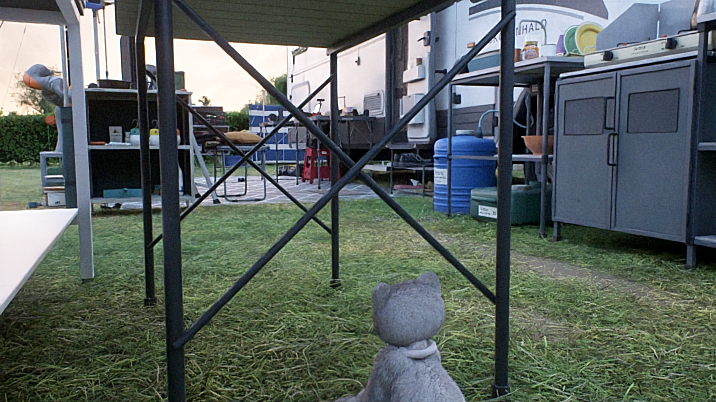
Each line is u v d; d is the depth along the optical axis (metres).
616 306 1.474
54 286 1.767
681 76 1.917
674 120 1.943
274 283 1.810
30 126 10.919
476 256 2.216
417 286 0.876
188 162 3.863
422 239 2.580
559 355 1.170
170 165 0.741
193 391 0.979
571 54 2.541
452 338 1.240
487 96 4.108
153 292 1.530
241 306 1.546
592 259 2.139
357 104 6.386
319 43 1.611
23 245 1.137
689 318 1.438
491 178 3.529
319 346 1.240
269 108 12.121
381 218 3.312
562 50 3.076
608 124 2.202
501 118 0.921
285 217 3.386
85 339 1.249
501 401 0.956
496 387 0.957
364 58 6.153
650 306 1.534
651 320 1.417
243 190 5.586
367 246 2.385
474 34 4.245
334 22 1.337
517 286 1.702
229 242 2.524
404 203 4.158
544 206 2.564
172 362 0.765
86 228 1.793
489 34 0.883
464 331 1.331
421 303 0.857
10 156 10.938
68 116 3.486
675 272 1.921
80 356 1.181
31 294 1.687
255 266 0.785
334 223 1.692
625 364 1.135
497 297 0.949
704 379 1.031
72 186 3.524
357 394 0.980
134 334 1.330
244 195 5.014
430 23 4.501
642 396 0.961
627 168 2.129
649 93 2.031
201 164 4.214
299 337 1.299
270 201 4.460
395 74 5.682
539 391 0.987
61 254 2.234
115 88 3.512
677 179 1.942
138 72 1.471
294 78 8.638
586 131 2.305
